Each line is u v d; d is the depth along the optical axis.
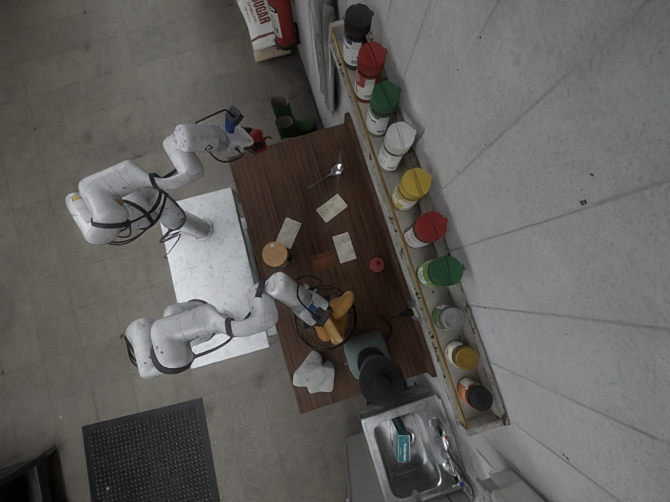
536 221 0.384
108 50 2.254
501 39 0.350
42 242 2.098
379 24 0.669
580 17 0.259
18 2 2.295
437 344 0.657
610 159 0.271
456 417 0.676
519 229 0.421
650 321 0.279
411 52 0.566
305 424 1.974
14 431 1.965
